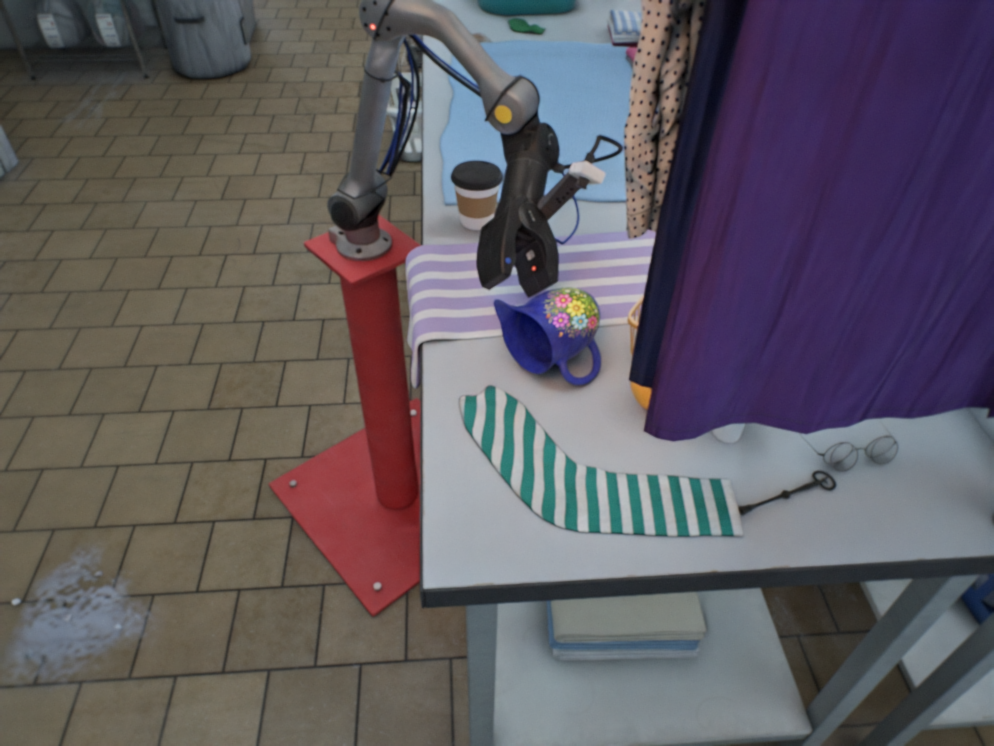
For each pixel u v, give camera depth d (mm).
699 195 551
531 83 1065
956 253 596
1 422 2114
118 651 1627
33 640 1641
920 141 521
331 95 3788
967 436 936
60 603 1708
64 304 2510
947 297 635
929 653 1396
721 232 575
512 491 862
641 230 742
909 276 611
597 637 1307
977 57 480
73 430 2096
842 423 742
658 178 717
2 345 2353
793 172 543
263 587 1746
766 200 555
